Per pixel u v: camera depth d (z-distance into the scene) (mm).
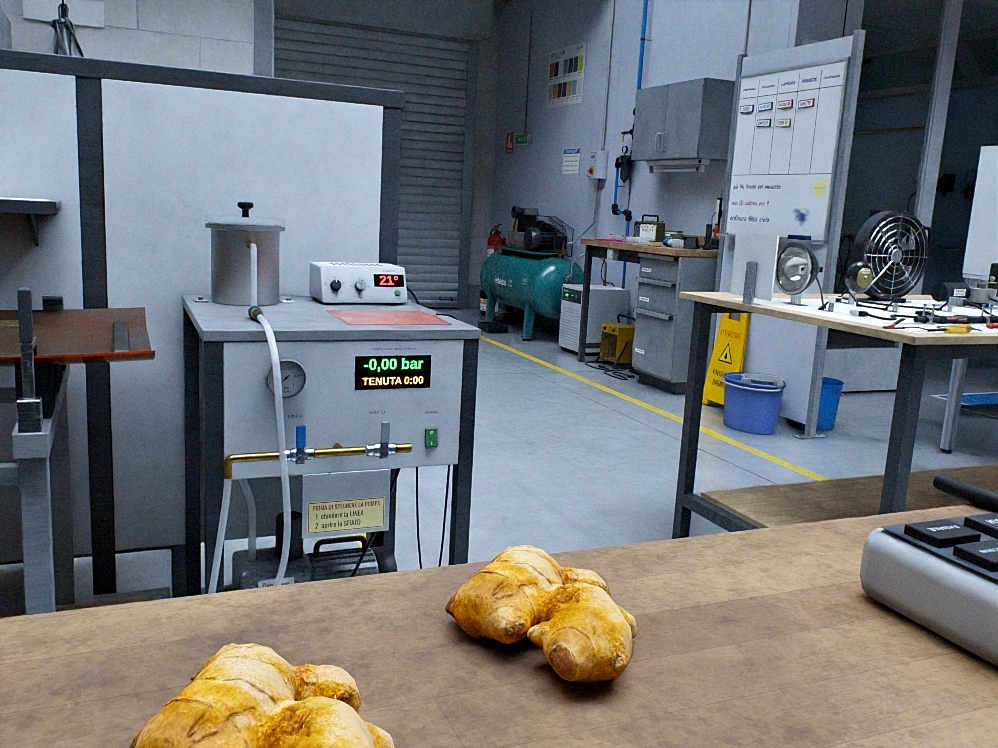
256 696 303
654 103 6033
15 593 2383
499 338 7437
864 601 476
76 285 1939
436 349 1704
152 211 1970
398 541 2892
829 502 2841
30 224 1782
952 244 8881
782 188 4719
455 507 1791
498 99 9152
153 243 1984
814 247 4529
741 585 489
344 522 1695
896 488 2104
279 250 1940
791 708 368
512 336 7592
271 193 2063
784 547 549
